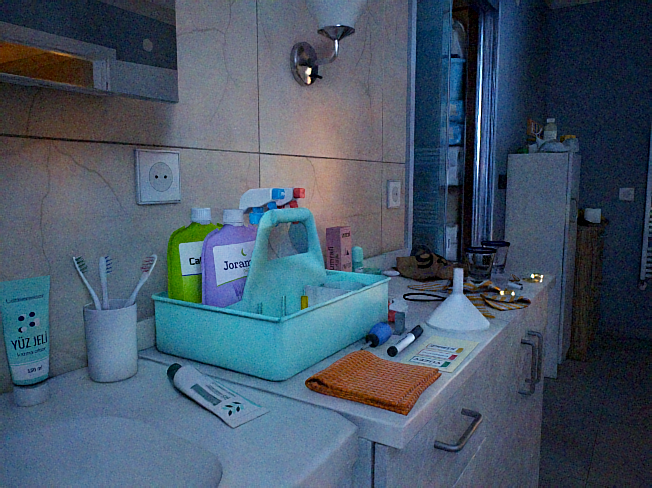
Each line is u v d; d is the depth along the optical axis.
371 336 0.864
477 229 2.826
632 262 3.703
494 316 1.057
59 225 0.745
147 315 0.887
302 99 1.235
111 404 0.652
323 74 1.305
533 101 3.538
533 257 2.975
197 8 0.939
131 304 0.743
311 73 1.224
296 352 0.742
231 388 0.702
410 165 1.805
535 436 1.530
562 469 2.042
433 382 0.721
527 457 1.435
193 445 0.565
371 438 0.616
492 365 1.021
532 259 2.979
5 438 0.568
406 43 1.718
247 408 0.627
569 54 3.782
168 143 0.902
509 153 3.043
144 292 0.879
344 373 0.717
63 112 0.739
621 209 3.706
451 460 0.828
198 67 0.950
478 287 1.255
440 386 0.709
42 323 0.663
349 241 1.320
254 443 0.555
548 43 3.849
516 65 3.053
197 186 0.966
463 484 0.897
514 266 3.037
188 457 0.566
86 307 0.735
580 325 3.251
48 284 0.671
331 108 1.348
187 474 0.564
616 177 3.702
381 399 0.639
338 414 0.624
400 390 0.666
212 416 0.619
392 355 0.828
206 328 0.781
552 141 2.974
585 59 3.730
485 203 2.792
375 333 0.870
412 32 1.748
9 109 0.677
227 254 0.809
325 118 1.326
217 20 0.983
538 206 2.932
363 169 1.518
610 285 3.794
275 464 0.514
